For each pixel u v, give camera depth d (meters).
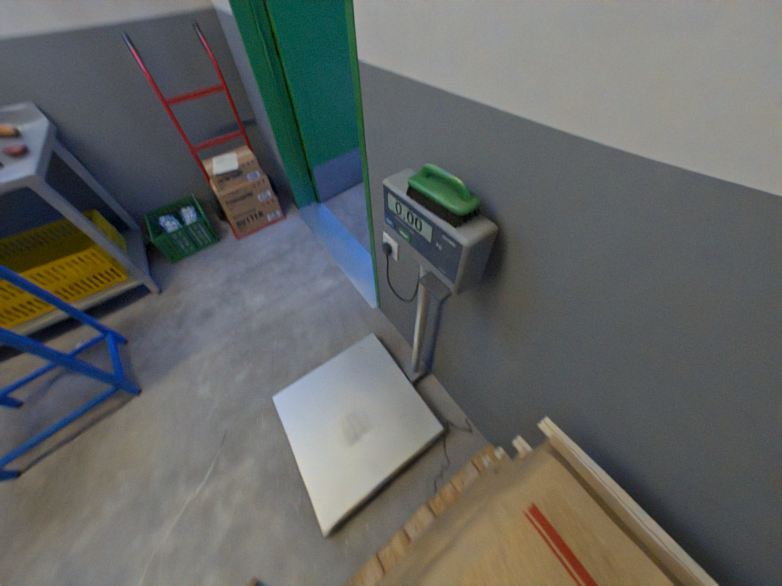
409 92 0.618
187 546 1.055
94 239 1.457
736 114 0.278
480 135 0.515
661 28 0.291
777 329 0.324
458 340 0.962
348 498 1.023
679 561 0.454
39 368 1.582
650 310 0.413
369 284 1.720
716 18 0.265
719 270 0.336
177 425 1.314
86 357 1.594
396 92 0.654
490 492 0.604
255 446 1.227
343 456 1.104
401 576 0.600
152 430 1.313
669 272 0.374
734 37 0.262
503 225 0.566
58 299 1.312
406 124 0.676
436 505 0.950
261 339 1.556
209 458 1.217
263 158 2.297
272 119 1.755
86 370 1.187
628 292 0.425
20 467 1.286
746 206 0.299
